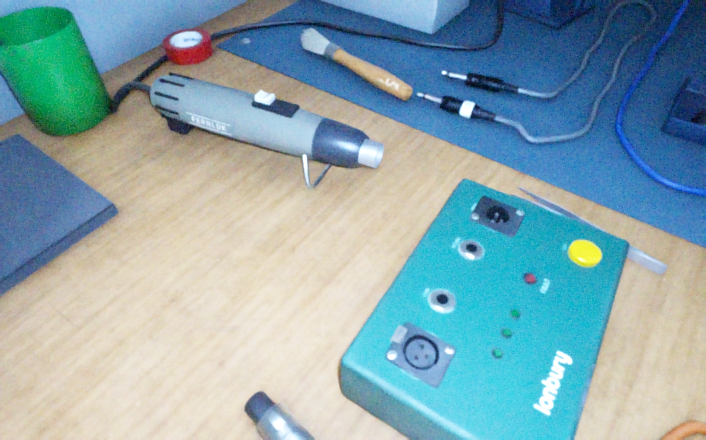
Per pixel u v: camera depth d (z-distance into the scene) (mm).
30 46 400
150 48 588
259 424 258
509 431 217
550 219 305
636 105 472
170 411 279
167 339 312
